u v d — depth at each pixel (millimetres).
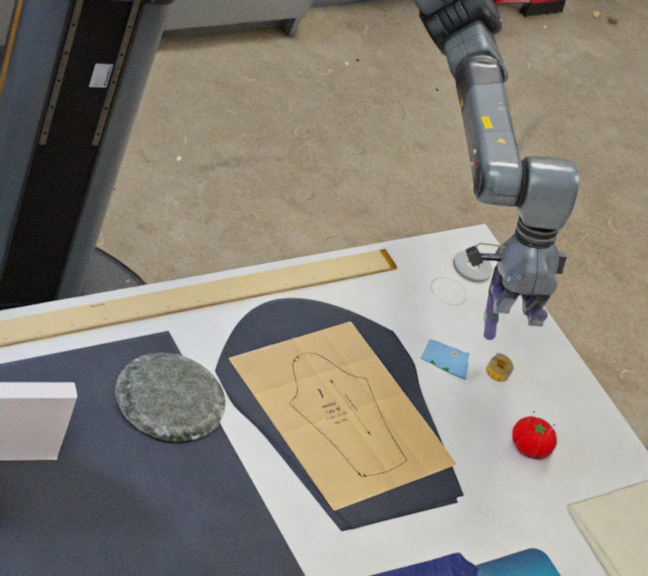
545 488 2420
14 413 2097
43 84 2778
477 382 2523
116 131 2911
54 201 2998
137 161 3967
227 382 2368
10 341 2293
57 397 2094
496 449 2442
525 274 2383
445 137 4388
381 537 2268
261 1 4287
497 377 2531
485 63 2540
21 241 3053
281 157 4135
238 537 2194
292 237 3953
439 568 2242
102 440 2234
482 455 2426
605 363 3989
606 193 4436
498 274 2480
